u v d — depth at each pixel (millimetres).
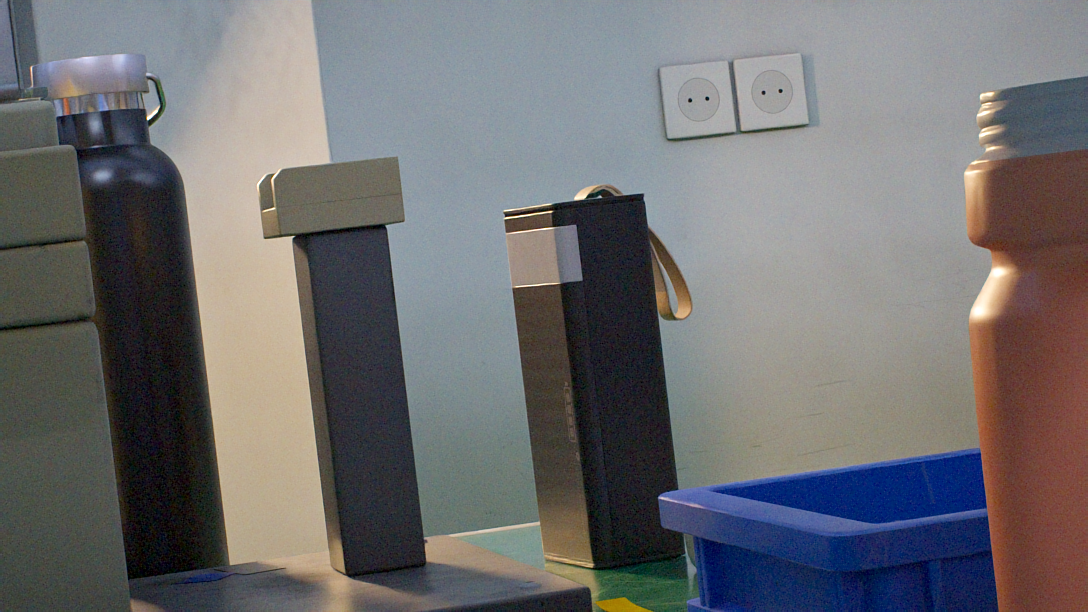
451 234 3079
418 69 3071
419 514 1108
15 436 956
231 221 2748
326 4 3046
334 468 1100
